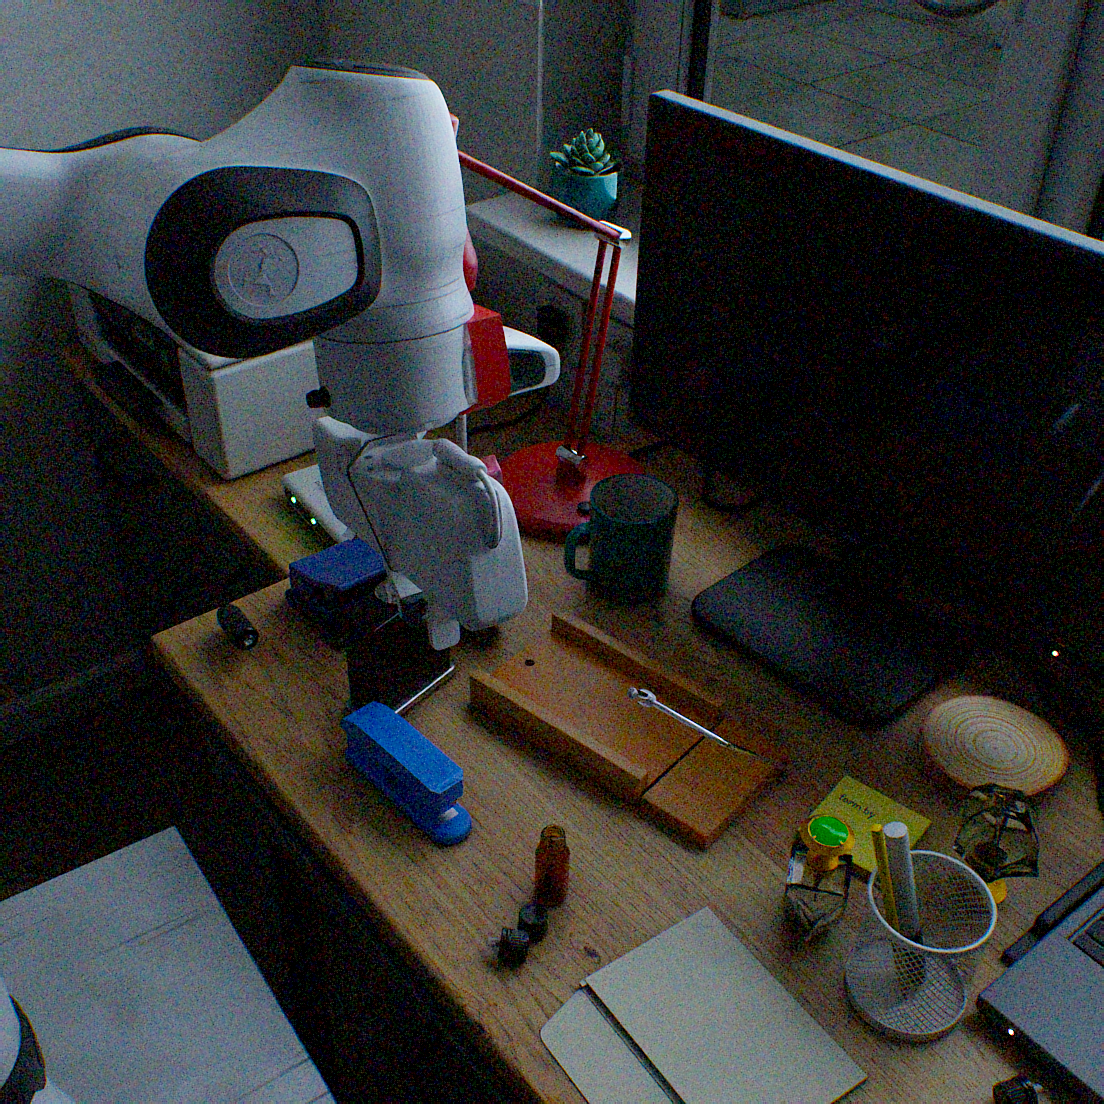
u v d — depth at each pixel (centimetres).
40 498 191.7
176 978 100.8
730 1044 86.2
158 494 172.4
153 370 163.7
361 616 104.2
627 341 154.3
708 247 111.1
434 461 73.6
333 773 105.2
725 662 116.9
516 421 166.9
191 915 105.5
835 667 115.0
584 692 111.0
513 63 153.6
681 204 111.4
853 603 121.6
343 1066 165.6
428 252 65.5
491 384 70.5
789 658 115.8
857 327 102.8
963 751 106.3
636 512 125.6
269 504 151.8
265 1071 94.8
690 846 100.1
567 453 133.8
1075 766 107.8
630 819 102.1
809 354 107.6
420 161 63.8
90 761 205.9
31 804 198.7
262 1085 94.0
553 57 151.1
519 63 152.7
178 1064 95.1
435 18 162.4
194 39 172.6
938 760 105.5
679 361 119.5
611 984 89.6
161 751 208.0
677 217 112.4
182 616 185.1
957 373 97.6
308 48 183.4
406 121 62.9
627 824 101.7
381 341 66.6
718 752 105.8
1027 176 118.7
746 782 103.3
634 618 121.5
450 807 99.7
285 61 182.2
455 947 92.4
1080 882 95.9
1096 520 93.9
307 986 149.0
